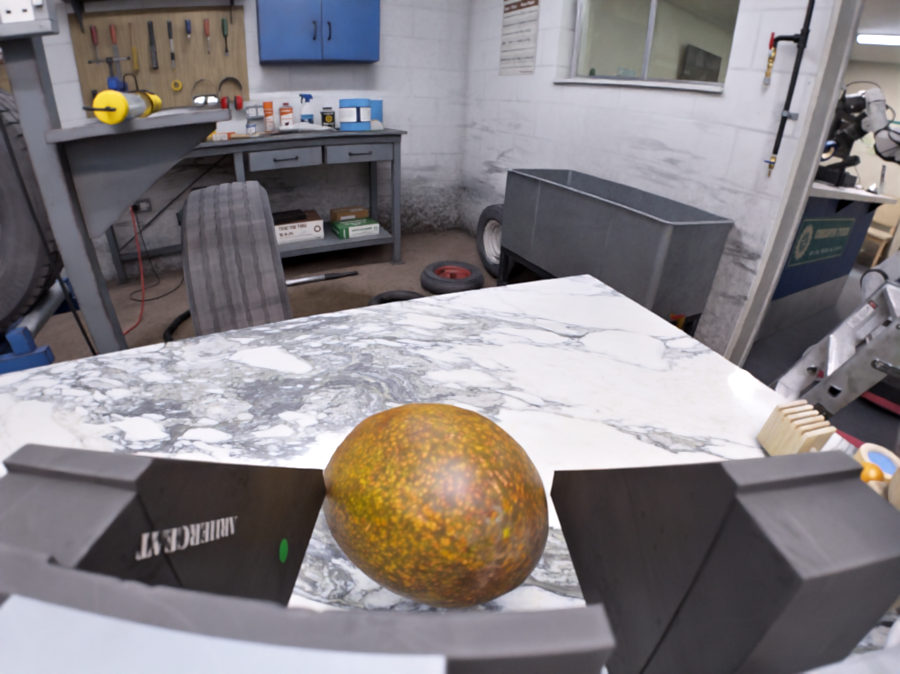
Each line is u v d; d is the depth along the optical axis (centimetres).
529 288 66.6
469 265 263.8
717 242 148.5
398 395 42.0
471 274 255.5
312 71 252.0
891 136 121.6
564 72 220.4
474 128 309.7
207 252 79.9
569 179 227.0
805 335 230.5
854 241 245.3
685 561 5.6
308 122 251.7
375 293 246.2
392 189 263.2
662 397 43.3
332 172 294.6
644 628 6.6
